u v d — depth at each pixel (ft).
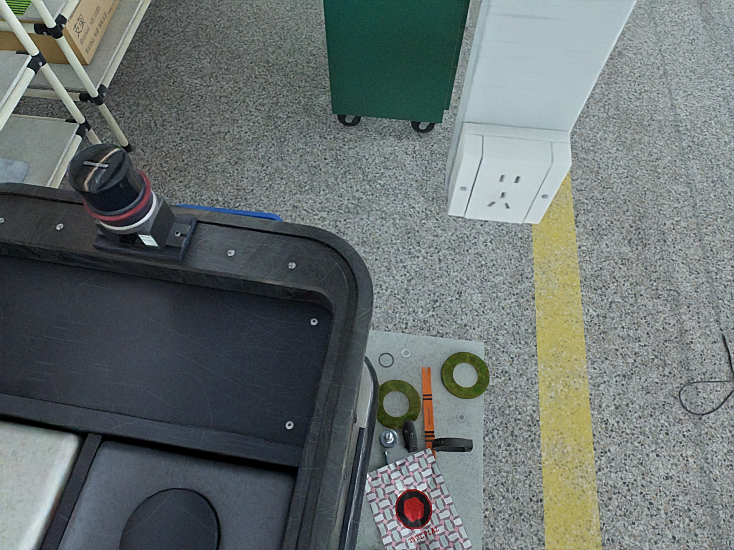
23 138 5.610
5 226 1.861
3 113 4.617
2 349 1.793
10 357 1.779
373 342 3.491
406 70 5.830
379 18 5.283
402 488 3.057
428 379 3.347
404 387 3.331
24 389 1.727
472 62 1.237
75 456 1.678
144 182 1.622
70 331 1.826
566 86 1.215
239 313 1.861
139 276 1.930
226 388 1.733
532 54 1.149
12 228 1.857
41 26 5.150
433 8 5.115
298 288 1.767
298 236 1.854
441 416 3.261
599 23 1.064
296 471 1.688
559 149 1.308
